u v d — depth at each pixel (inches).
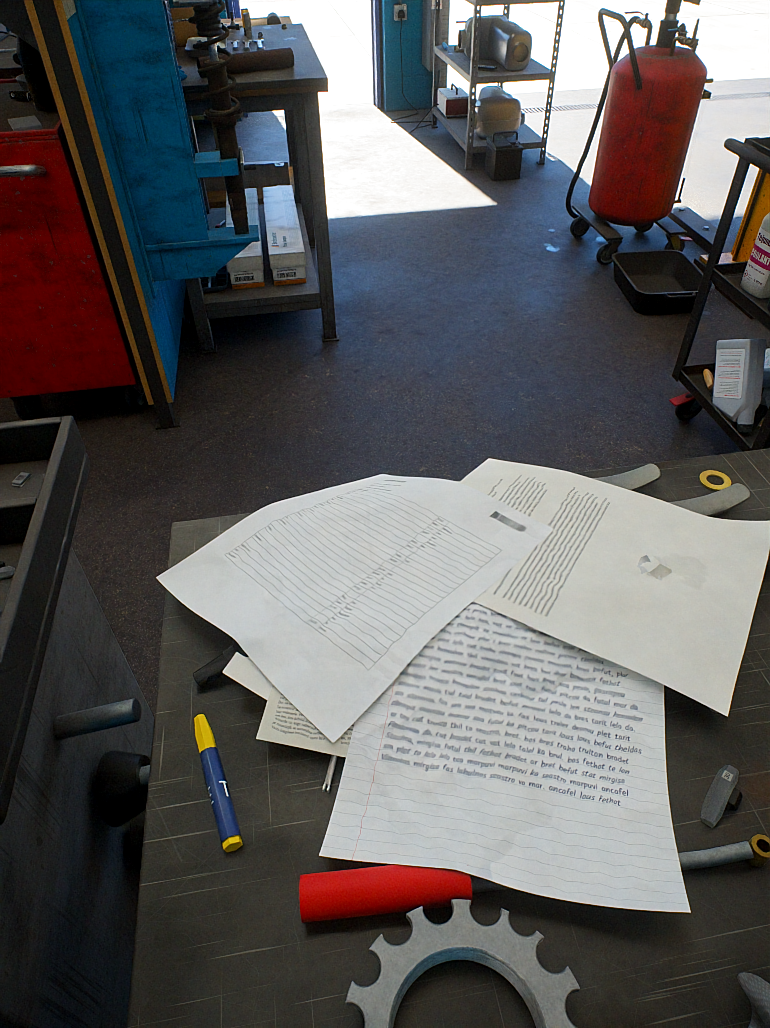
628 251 119.05
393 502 25.95
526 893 16.42
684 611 21.17
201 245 81.31
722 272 78.67
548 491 26.07
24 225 72.75
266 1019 14.73
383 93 207.28
